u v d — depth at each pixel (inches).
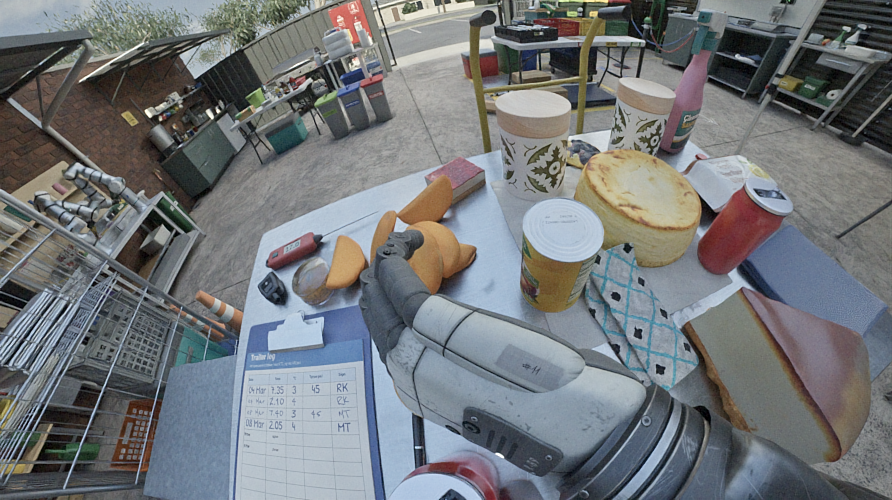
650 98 11.19
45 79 42.72
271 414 10.27
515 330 3.32
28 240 39.64
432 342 3.57
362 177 85.10
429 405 4.04
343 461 8.66
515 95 12.49
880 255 26.51
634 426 2.26
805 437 3.42
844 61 38.98
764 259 8.60
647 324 9.08
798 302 6.93
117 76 72.18
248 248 79.06
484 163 18.17
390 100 128.86
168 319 33.71
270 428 9.82
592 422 2.54
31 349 14.14
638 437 2.12
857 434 2.54
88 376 21.13
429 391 3.75
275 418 10.13
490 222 14.85
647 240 9.92
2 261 32.38
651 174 11.56
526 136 11.69
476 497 4.05
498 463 7.99
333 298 14.02
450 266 11.97
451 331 3.45
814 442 3.18
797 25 51.99
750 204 6.58
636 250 10.62
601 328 10.01
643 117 12.37
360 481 8.08
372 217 17.16
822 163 47.24
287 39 136.32
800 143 55.48
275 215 86.14
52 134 46.45
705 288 9.43
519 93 12.61
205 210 115.23
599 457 2.29
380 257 4.77
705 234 9.68
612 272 10.68
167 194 90.88
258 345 12.96
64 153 51.97
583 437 2.53
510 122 11.61
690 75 11.15
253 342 13.15
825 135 54.85
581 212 8.94
